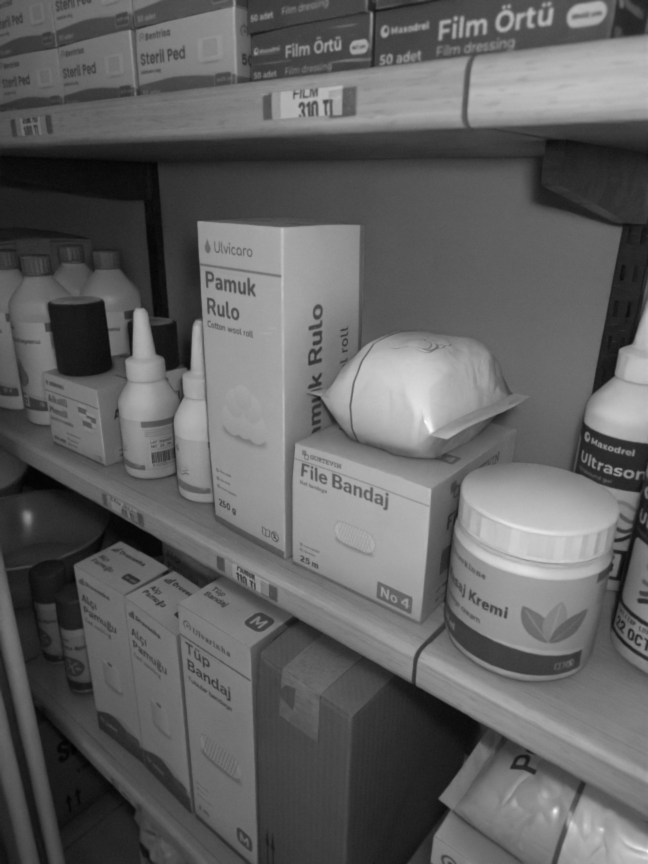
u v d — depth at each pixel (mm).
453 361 409
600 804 422
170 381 686
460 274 672
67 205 1125
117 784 805
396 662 408
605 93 244
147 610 696
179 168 909
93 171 871
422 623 422
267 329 432
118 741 849
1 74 565
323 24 348
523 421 672
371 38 332
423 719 626
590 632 369
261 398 456
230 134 377
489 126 281
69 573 1122
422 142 405
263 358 443
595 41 245
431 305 705
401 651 403
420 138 371
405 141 398
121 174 904
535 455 674
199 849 718
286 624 615
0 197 1276
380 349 415
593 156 400
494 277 648
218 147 504
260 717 601
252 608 631
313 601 447
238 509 514
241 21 386
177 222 945
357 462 415
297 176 776
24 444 701
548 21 275
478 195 635
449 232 667
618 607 394
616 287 564
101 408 623
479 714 374
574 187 389
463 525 374
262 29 376
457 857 470
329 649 577
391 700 556
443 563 426
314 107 330
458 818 494
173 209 943
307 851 609
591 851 409
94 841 1170
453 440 421
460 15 298
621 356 422
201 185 890
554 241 600
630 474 421
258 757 624
